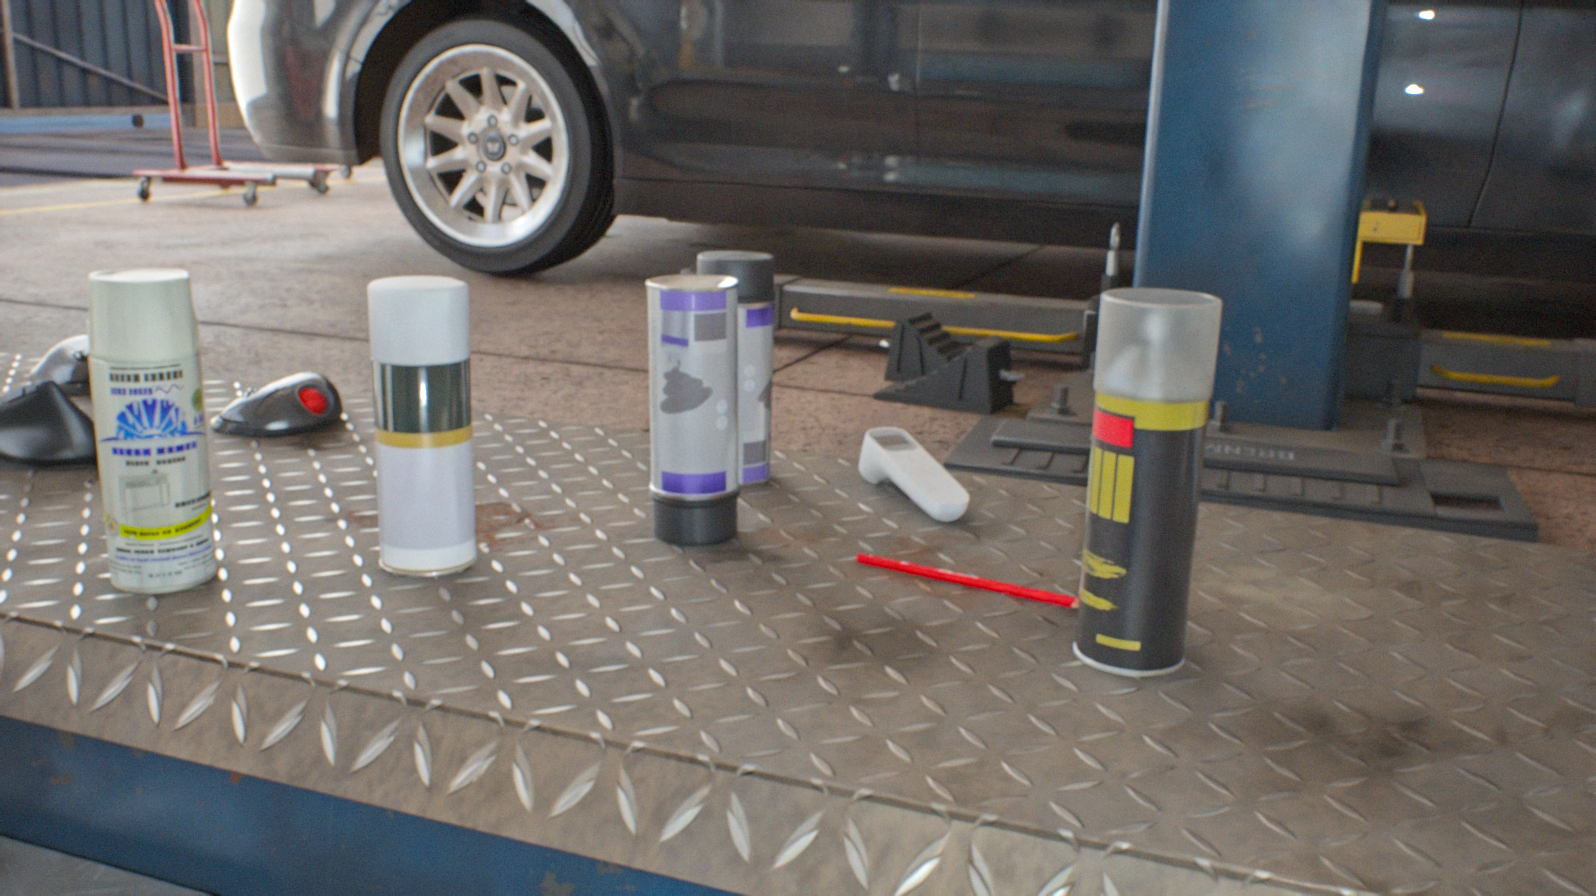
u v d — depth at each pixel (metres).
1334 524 1.172
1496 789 0.735
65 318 2.851
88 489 1.167
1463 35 2.640
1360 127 2.032
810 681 0.840
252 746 0.825
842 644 0.896
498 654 0.866
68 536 1.053
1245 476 1.866
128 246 3.925
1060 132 2.953
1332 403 2.135
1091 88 2.899
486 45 3.382
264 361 2.506
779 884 0.711
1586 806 0.721
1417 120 2.698
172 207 4.940
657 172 3.287
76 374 1.484
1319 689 0.850
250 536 1.064
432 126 3.517
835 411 2.262
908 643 0.900
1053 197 2.995
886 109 3.070
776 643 0.894
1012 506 1.195
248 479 1.207
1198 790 0.725
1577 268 2.665
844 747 0.760
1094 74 2.890
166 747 0.840
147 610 0.918
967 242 4.599
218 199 5.256
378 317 0.951
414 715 0.805
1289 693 0.843
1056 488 1.251
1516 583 1.044
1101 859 0.676
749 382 1.207
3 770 0.900
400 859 0.797
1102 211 2.972
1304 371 2.132
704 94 3.197
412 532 0.981
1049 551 1.084
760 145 3.197
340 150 3.614
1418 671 0.881
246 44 3.704
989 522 1.150
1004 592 0.990
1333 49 2.020
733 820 0.731
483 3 3.668
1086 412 2.220
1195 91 2.098
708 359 1.035
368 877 0.809
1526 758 0.770
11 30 8.889
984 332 2.573
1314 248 2.088
